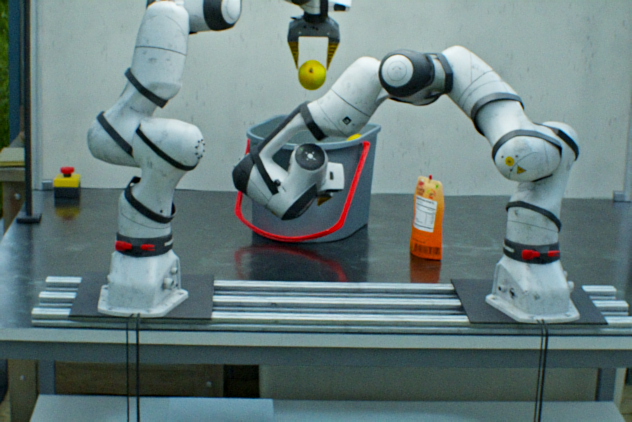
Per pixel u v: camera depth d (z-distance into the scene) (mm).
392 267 3365
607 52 4003
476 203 3992
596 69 4012
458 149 4043
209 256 3405
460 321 2913
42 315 2870
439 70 2995
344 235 3592
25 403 4389
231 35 3928
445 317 2929
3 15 11744
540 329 2927
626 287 3264
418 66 2965
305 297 3029
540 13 3962
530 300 2904
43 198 3892
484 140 4050
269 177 3112
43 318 2877
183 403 3843
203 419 3741
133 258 2900
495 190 4095
